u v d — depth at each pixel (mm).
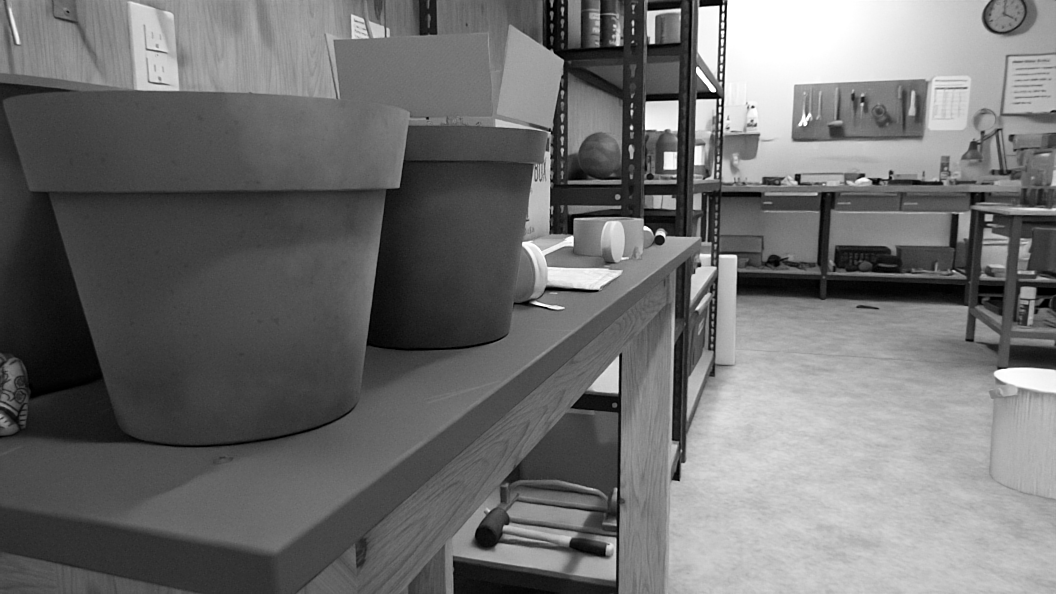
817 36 6312
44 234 350
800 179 6346
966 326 4412
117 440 305
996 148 6018
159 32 927
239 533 224
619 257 939
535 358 442
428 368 418
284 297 289
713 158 3457
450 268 448
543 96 1284
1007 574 1822
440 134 417
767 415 3049
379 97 1108
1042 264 3529
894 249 6368
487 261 459
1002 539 1998
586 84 2941
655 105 6823
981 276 5559
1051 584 1776
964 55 5993
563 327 532
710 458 2585
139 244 270
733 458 2584
